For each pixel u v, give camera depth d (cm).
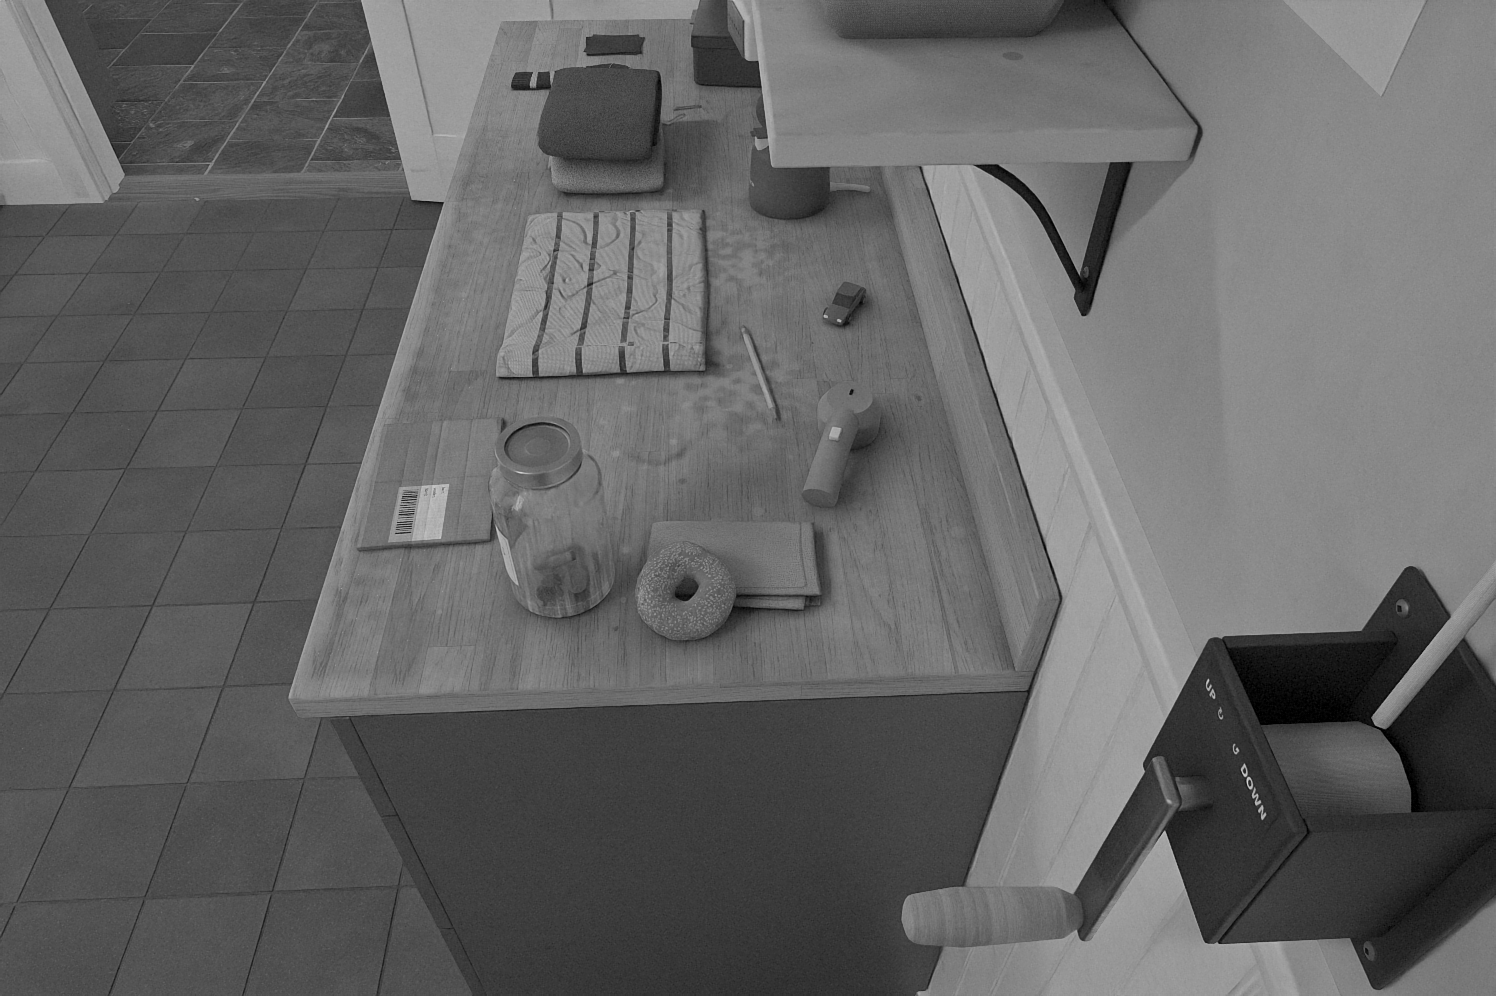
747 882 117.6
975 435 101.4
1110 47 65.2
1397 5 41.4
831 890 120.2
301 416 250.8
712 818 106.4
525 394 116.0
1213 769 41.4
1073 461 74.6
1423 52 40.1
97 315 279.4
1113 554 67.6
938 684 91.0
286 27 417.2
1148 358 66.1
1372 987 43.9
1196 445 59.9
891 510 103.8
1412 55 40.7
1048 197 84.4
